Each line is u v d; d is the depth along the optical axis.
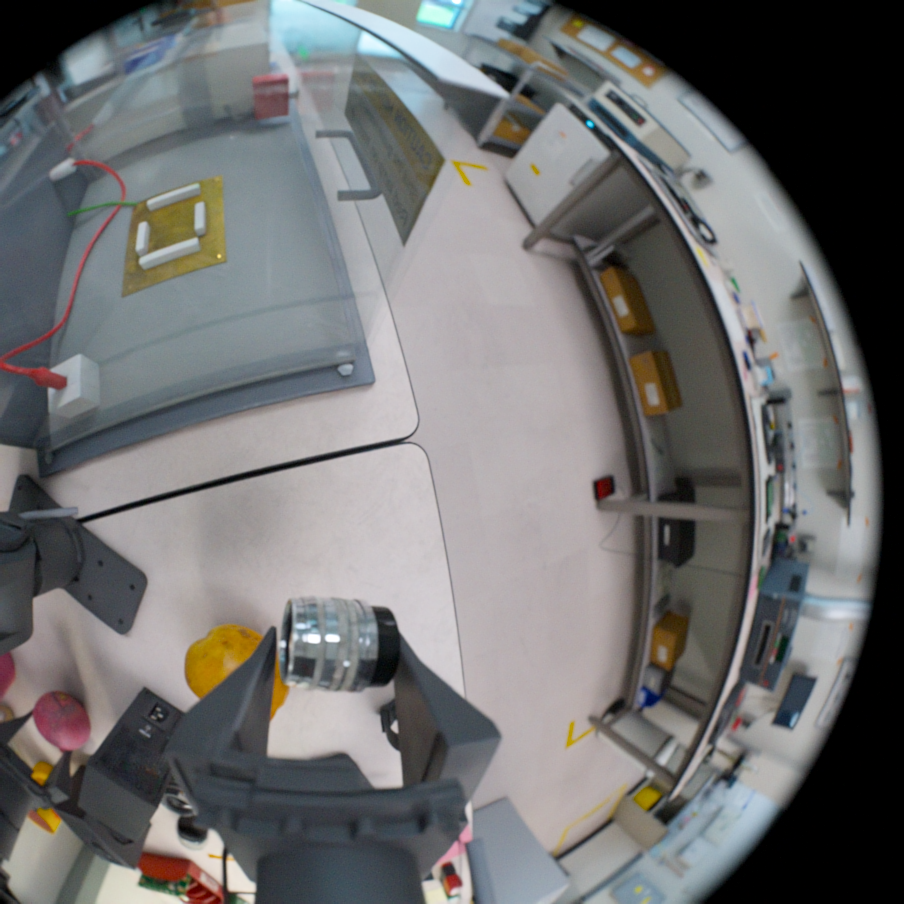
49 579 0.181
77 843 0.193
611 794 1.651
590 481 1.344
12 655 0.220
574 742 1.439
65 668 0.235
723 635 0.904
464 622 1.264
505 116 0.931
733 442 0.834
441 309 1.210
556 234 1.105
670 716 1.154
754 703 0.503
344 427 0.272
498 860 0.900
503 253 1.251
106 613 0.235
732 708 0.448
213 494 0.258
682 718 1.038
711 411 0.942
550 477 1.304
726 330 0.425
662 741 0.949
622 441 1.380
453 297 1.217
